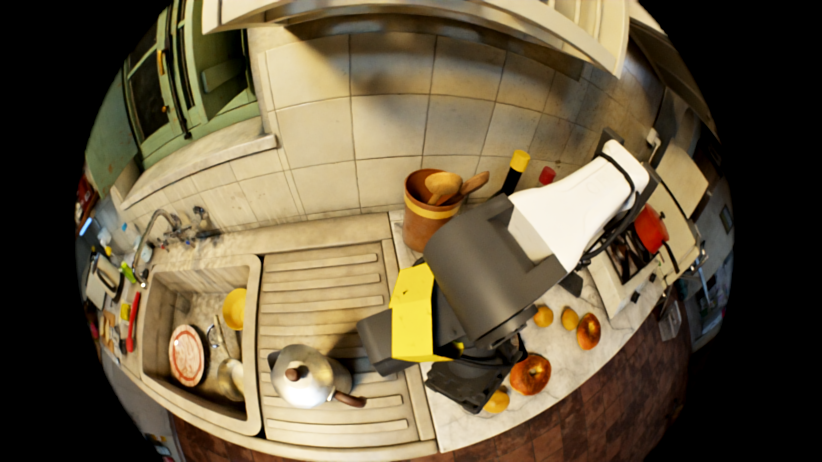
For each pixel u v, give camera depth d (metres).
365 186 0.530
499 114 0.420
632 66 0.215
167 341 0.369
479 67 0.326
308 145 0.408
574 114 0.415
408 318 0.150
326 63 0.282
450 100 0.385
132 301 0.283
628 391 0.721
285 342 0.383
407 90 0.357
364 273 0.502
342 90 0.333
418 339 0.137
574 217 0.113
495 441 0.776
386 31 0.259
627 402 0.648
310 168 0.454
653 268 0.427
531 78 0.341
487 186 0.602
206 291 0.545
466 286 0.116
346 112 0.371
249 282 0.445
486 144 0.486
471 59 0.312
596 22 0.072
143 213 0.333
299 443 0.245
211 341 0.458
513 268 0.108
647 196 0.121
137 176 0.319
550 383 0.328
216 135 0.395
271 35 0.205
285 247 0.516
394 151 0.467
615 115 0.398
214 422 0.200
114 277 0.233
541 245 0.117
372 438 0.278
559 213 0.117
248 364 0.325
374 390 0.344
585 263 0.381
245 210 0.492
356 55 0.283
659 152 0.540
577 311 0.434
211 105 0.208
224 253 0.485
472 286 0.113
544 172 0.397
